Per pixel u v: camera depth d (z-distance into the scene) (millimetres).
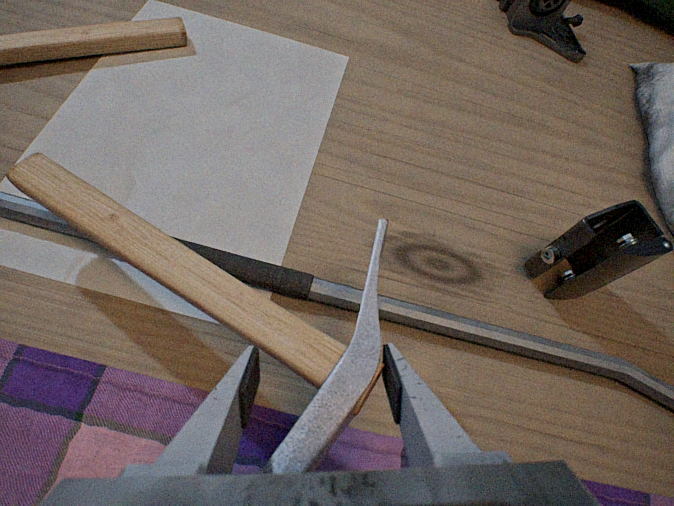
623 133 424
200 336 249
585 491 69
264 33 387
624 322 313
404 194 329
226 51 366
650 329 314
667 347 310
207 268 178
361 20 426
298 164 322
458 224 325
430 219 322
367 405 249
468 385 266
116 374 229
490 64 433
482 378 270
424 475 72
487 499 67
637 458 264
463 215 331
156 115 319
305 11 415
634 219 266
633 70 487
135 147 301
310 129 342
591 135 411
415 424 117
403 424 134
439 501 67
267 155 321
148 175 293
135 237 187
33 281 244
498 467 74
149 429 220
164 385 231
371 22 428
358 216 311
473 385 267
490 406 262
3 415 209
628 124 433
